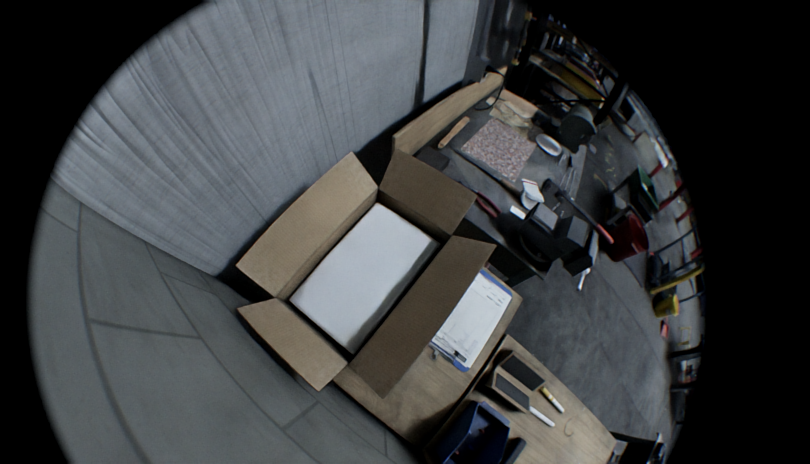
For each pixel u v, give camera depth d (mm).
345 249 661
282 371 483
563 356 1375
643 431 1039
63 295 99
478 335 647
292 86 434
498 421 583
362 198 639
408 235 662
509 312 660
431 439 592
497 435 555
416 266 637
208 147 391
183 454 131
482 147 761
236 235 659
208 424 187
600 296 1447
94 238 201
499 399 602
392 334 524
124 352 154
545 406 580
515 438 567
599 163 1808
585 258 490
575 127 573
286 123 515
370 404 627
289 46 325
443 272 545
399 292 623
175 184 383
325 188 574
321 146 690
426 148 722
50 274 82
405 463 474
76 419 56
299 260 599
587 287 1476
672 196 1035
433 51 636
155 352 201
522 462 543
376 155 984
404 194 622
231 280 771
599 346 1354
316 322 620
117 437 85
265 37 264
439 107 636
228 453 175
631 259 1487
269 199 675
